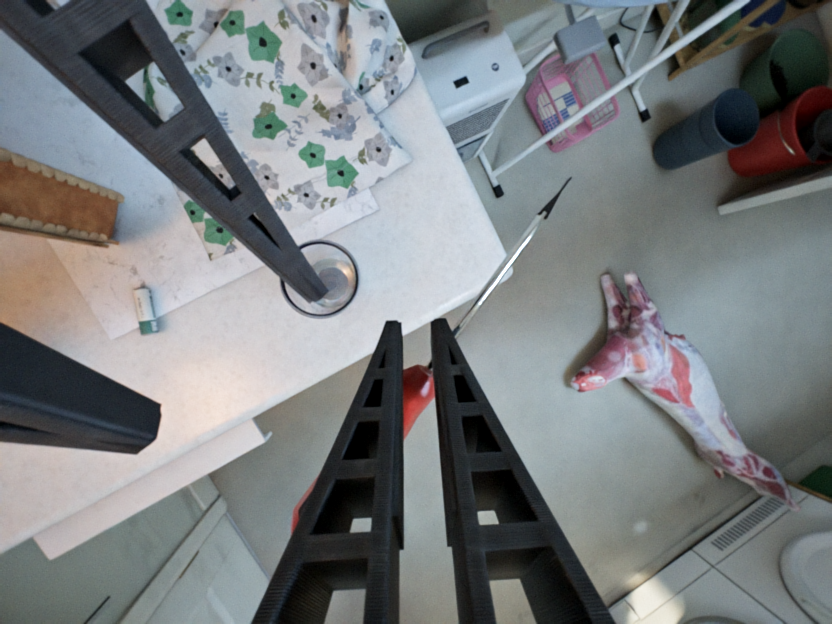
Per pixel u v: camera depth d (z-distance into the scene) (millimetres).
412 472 1251
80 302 317
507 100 850
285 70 318
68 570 660
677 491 1449
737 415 1484
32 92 301
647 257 1375
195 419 339
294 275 62
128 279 320
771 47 1275
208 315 336
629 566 1425
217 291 337
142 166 318
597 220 1331
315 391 1182
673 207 1385
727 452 1285
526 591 59
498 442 60
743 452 1283
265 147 313
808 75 1372
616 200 1341
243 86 315
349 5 304
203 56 300
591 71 1181
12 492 315
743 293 1461
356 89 333
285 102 325
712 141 1129
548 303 1312
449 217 372
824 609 1038
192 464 356
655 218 1373
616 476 1395
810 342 1534
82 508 331
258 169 314
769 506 1457
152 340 329
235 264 335
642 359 1181
